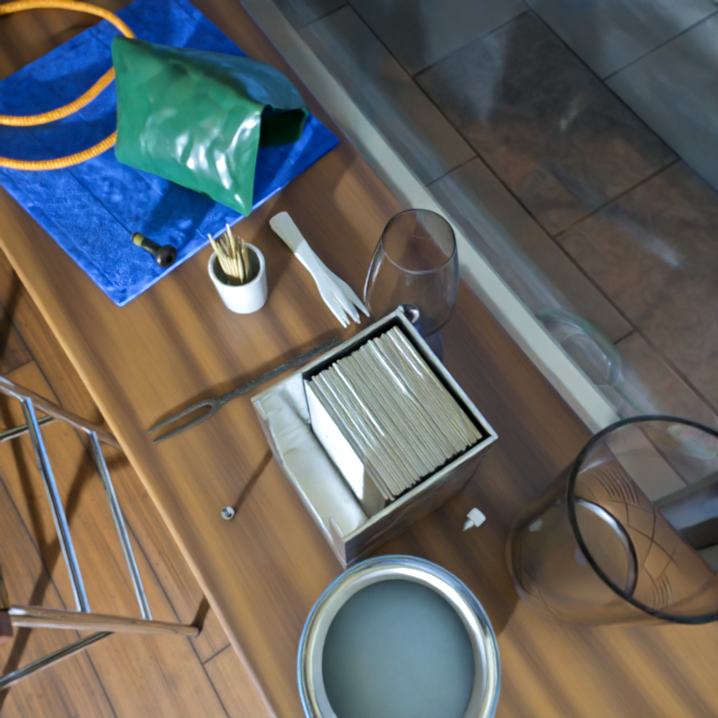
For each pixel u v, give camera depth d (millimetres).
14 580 1449
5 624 702
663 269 1743
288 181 615
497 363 556
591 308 1700
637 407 1405
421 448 400
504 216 1795
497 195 1819
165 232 591
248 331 563
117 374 547
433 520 509
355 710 357
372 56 1981
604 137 1889
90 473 1530
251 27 680
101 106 636
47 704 1370
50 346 1639
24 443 1553
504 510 513
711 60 1983
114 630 1051
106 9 683
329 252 592
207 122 548
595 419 1120
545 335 1174
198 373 548
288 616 483
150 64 552
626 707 468
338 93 1357
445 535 505
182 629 1313
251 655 474
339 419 406
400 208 609
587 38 2011
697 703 471
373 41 2000
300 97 616
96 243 585
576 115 1915
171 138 563
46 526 1488
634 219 1795
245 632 479
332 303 567
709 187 1832
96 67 652
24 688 1379
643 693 472
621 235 1778
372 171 623
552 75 1964
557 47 1999
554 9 2049
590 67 1974
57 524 1020
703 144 1881
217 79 546
